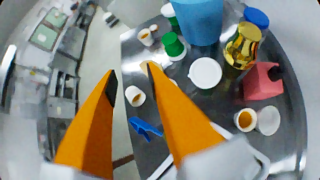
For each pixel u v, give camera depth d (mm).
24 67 986
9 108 620
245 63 175
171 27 461
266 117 233
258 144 229
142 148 385
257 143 231
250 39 126
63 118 1620
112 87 74
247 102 279
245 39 133
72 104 1937
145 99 427
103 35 2399
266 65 172
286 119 193
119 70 1778
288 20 110
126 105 458
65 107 1743
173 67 410
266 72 168
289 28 123
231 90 310
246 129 224
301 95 142
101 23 2740
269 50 262
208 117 323
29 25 1060
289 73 184
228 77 293
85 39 2970
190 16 255
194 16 249
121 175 1328
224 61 242
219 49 352
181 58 398
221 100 317
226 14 363
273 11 156
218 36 339
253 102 269
